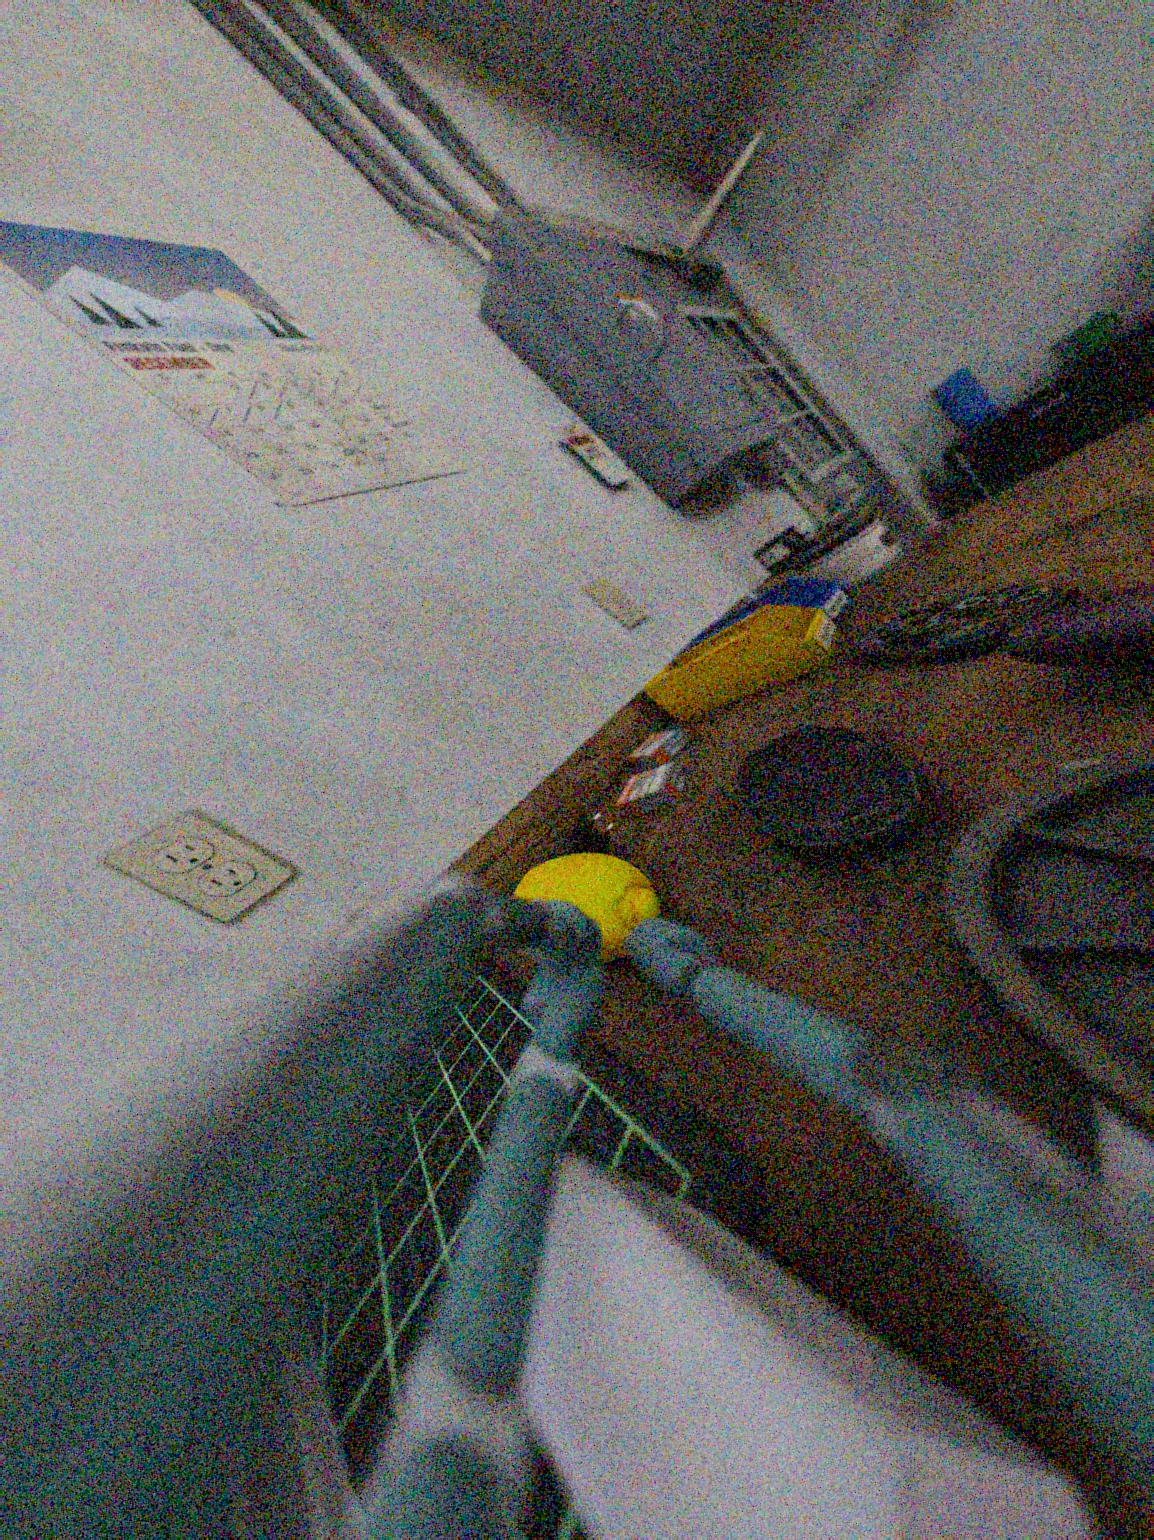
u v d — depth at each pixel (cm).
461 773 41.7
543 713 48.8
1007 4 117.1
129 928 27.5
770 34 136.8
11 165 39.7
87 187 42.6
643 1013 17.0
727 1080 12.8
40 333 36.3
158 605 34.0
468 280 69.5
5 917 25.2
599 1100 14.6
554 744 48.1
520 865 39.3
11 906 25.4
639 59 120.5
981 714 19.4
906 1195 8.7
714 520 83.5
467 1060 21.2
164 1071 26.2
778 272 175.9
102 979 26.2
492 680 46.9
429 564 47.8
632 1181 9.1
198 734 32.6
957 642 23.9
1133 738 13.9
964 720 19.8
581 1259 6.7
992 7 118.3
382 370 53.9
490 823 41.5
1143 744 13.5
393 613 43.7
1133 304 143.1
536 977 12.1
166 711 32.1
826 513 114.4
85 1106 24.4
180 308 43.0
